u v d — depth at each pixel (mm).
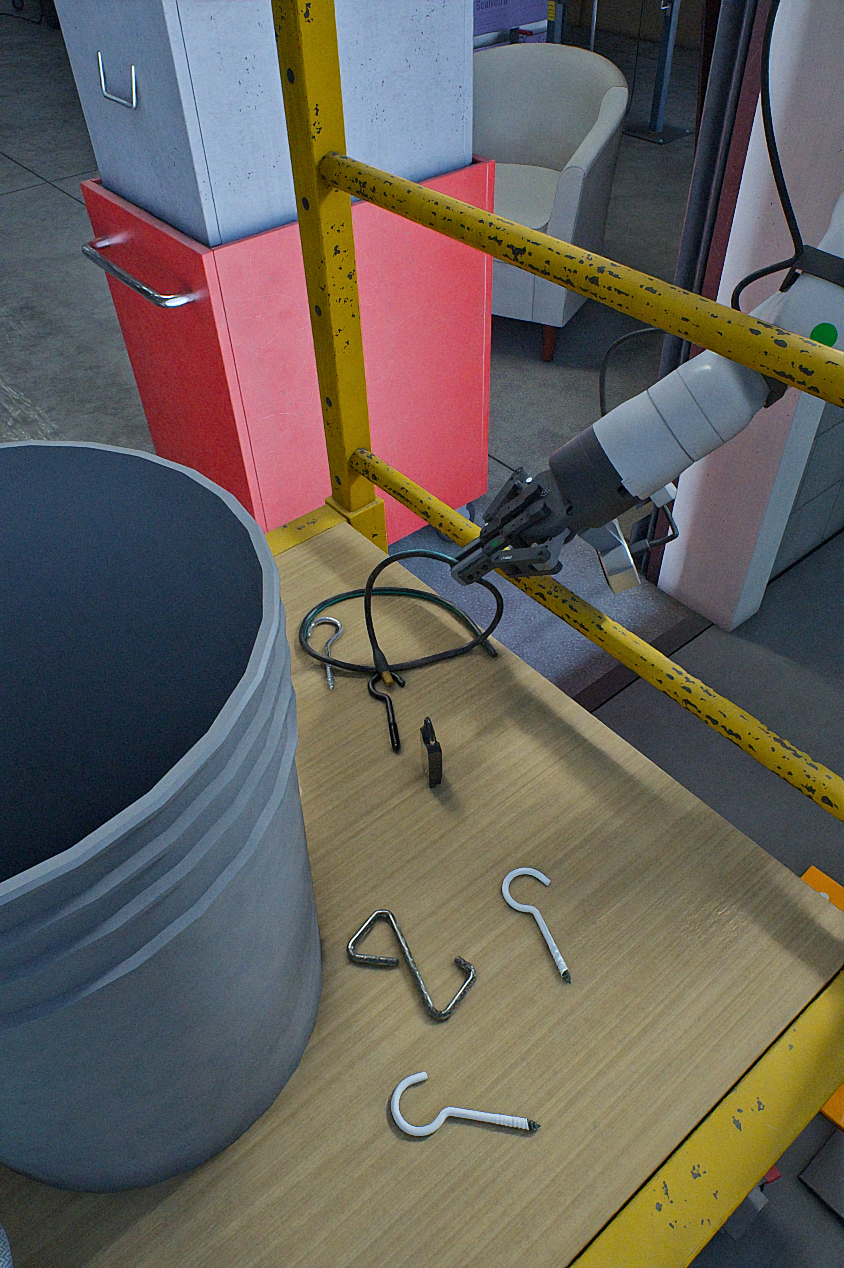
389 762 786
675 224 3819
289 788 463
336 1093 595
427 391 1931
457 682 850
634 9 6062
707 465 1904
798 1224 1265
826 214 1460
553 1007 630
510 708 825
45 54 6338
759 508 1850
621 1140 570
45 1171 519
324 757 792
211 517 471
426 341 1851
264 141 1435
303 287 1593
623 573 764
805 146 1435
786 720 1904
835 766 1817
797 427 1722
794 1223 1266
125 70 1413
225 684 578
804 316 621
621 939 664
